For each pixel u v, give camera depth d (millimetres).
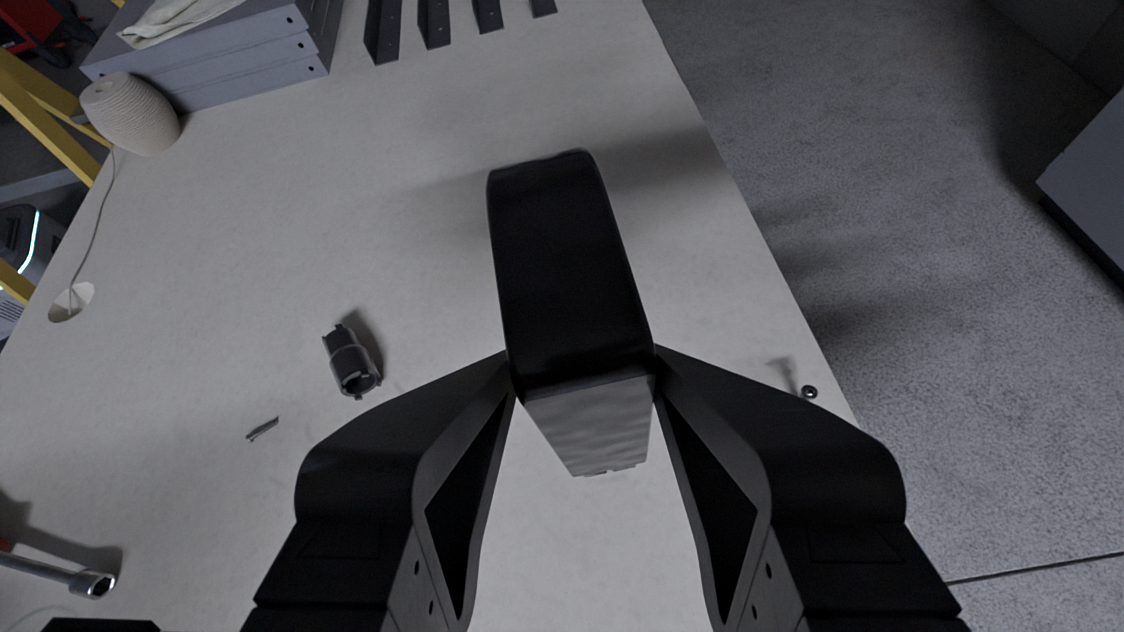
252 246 491
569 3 627
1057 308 1069
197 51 596
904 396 1033
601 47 561
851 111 1493
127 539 348
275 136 590
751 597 77
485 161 493
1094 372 988
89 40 1294
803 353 328
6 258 1463
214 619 308
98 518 361
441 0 693
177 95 638
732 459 80
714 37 1819
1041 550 855
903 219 1260
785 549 65
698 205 412
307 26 592
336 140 561
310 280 450
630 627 266
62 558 349
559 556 291
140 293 485
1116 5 1274
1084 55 1376
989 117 1383
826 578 61
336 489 72
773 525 68
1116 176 967
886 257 1212
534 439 332
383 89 600
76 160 796
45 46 2706
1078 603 809
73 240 555
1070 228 1145
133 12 654
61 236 1647
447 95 568
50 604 333
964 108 1418
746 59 1717
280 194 527
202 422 389
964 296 1123
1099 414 948
